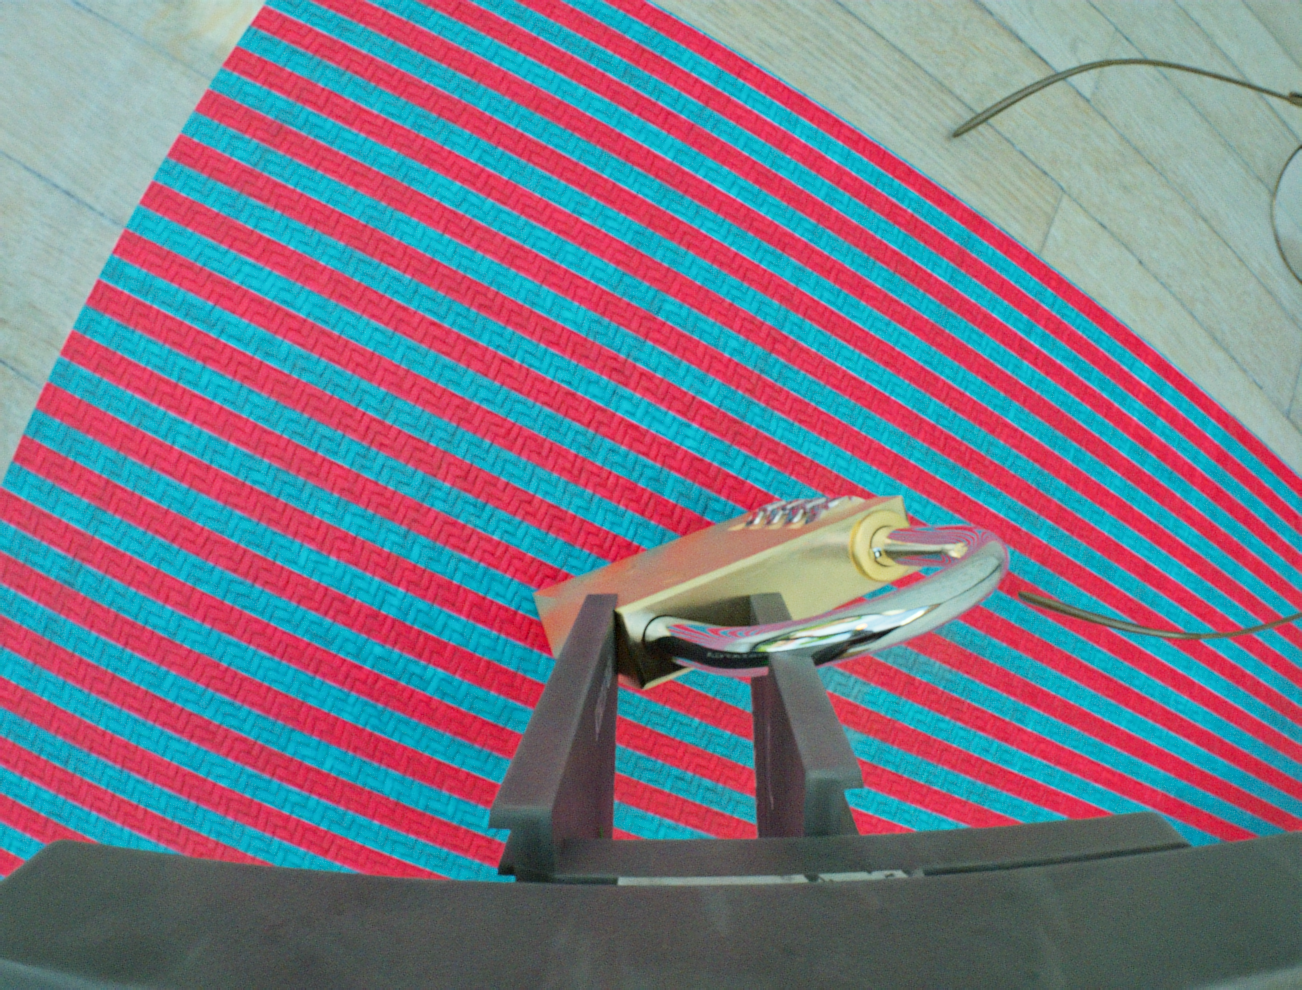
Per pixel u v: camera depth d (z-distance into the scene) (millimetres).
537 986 53
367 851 176
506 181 188
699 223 200
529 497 188
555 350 190
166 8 167
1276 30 278
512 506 187
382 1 179
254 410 172
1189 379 247
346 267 177
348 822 175
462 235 185
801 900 62
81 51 161
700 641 127
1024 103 234
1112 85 246
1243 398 259
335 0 176
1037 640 227
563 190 191
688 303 199
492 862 184
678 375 198
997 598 223
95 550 161
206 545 168
